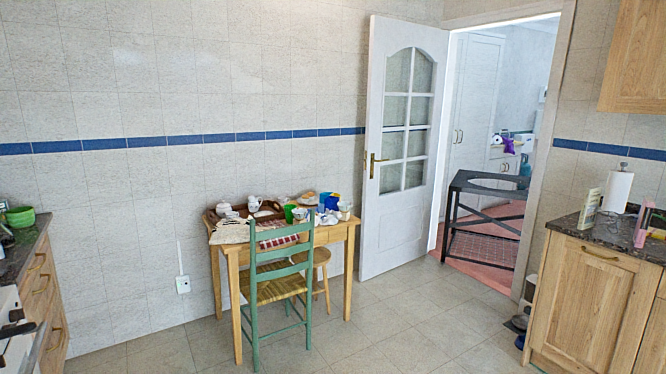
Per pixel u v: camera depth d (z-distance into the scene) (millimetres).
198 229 2153
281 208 2117
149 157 1911
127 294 2019
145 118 1856
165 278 2115
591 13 1946
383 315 2364
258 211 2181
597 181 2018
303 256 2245
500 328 2255
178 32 1844
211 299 2312
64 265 1817
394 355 2006
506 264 3109
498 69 3960
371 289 2673
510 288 2725
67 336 1844
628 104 1596
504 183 4596
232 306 1801
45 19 1555
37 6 1531
